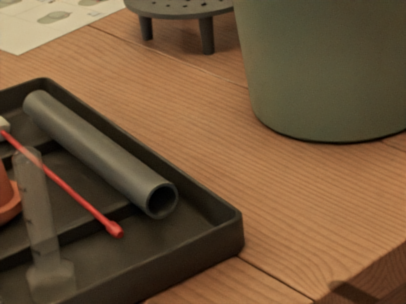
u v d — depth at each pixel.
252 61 0.595
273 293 0.470
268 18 0.560
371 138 0.587
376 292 0.497
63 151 0.611
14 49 0.774
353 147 0.587
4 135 0.612
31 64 0.745
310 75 0.566
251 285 0.477
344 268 0.482
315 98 0.574
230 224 0.488
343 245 0.500
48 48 0.770
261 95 0.603
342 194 0.542
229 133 0.617
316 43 0.553
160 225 0.526
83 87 0.699
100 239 0.520
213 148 0.602
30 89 0.666
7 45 0.782
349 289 0.479
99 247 0.513
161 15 0.707
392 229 0.508
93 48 0.762
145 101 0.670
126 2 0.734
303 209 0.533
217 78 0.691
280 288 0.473
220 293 0.474
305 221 0.522
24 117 0.659
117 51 0.752
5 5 0.866
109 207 0.530
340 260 0.489
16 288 0.488
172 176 0.547
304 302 0.462
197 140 0.613
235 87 0.676
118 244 0.514
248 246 0.507
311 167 0.571
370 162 0.570
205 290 0.477
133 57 0.739
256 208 0.538
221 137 0.614
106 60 0.738
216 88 0.677
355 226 0.514
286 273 0.483
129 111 0.658
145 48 0.755
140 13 0.718
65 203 0.556
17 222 0.543
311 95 0.573
